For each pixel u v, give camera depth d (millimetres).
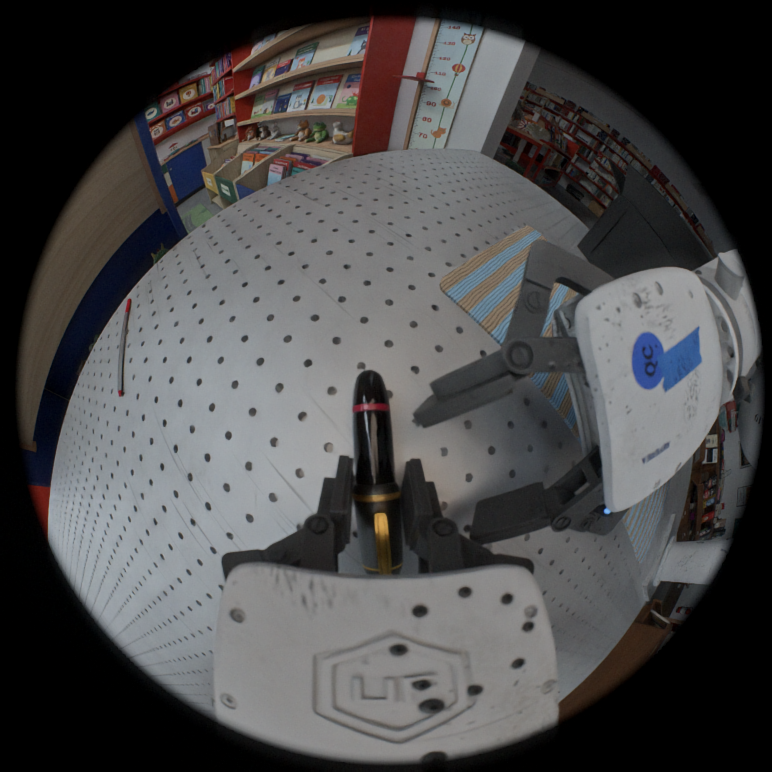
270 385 155
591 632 94
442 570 70
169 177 817
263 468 139
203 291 170
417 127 550
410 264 199
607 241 211
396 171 265
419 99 387
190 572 103
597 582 128
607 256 227
